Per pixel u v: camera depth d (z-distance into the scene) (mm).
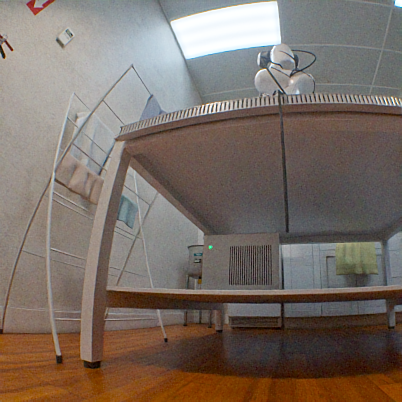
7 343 453
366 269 1789
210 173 916
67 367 443
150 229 1789
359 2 1370
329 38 1894
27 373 318
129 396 368
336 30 1775
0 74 387
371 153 748
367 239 1665
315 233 1673
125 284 1447
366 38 1799
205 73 2435
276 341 1245
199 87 2653
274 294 512
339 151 757
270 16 1682
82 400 297
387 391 395
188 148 751
